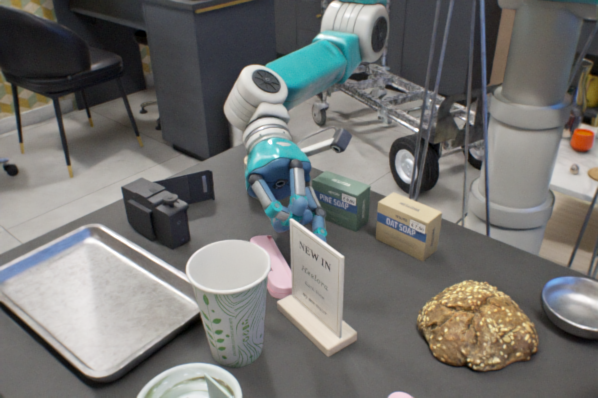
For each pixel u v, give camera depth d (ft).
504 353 1.806
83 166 8.792
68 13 10.007
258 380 1.784
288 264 2.298
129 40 11.106
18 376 1.813
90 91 10.836
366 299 2.106
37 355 1.890
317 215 2.175
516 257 2.314
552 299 2.045
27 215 7.576
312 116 10.095
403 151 7.710
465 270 2.246
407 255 2.338
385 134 9.648
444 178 8.278
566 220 6.388
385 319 2.013
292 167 2.100
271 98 2.305
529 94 2.841
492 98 3.008
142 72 11.578
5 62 7.762
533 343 1.830
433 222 2.238
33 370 1.834
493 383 1.759
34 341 1.946
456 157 8.858
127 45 11.109
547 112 2.821
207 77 7.890
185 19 7.515
